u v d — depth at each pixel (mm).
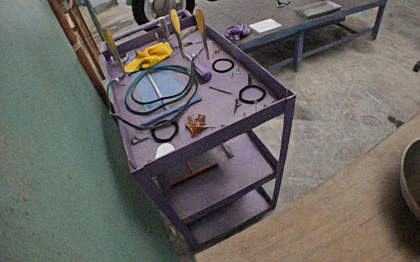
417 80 1497
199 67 679
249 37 1394
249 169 840
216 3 1841
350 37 1788
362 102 1462
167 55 788
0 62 272
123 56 864
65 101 506
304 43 1996
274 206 1015
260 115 529
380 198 281
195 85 667
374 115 1376
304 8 1549
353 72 1661
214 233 1024
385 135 1268
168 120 588
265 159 853
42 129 341
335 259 249
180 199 813
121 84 746
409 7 2274
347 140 1305
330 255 254
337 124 1390
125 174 815
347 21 2173
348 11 1514
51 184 302
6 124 245
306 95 1588
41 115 355
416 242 233
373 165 313
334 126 1385
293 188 1196
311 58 1842
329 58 1810
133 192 805
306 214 293
